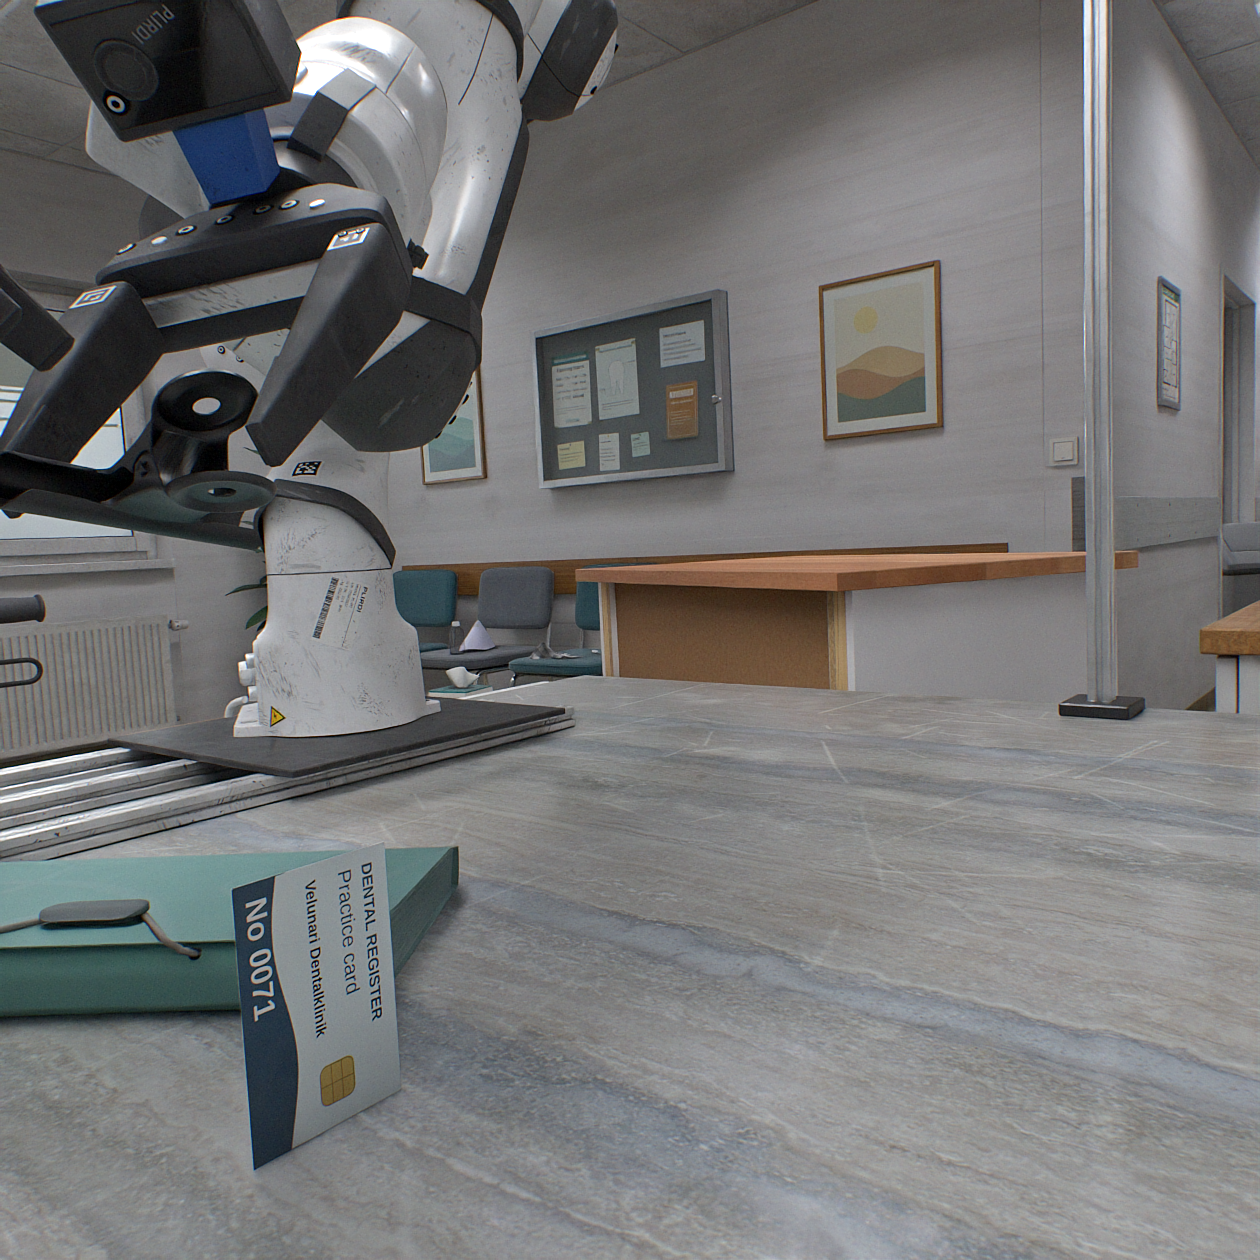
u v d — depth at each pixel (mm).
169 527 314
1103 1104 321
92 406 336
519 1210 284
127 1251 276
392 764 852
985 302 3264
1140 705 951
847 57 3467
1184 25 3851
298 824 704
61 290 4741
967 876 533
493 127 630
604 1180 295
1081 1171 289
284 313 385
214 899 470
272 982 312
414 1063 367
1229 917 464
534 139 4351
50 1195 303
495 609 4561
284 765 774
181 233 383
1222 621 1074
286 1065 316
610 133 4103
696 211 3891
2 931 434
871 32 3408
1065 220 3096
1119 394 3422
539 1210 283
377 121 432
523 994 419
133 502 296
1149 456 3764
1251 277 5427
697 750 881
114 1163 317
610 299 4186
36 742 4480
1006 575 1724
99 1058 384
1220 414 4779
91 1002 415
